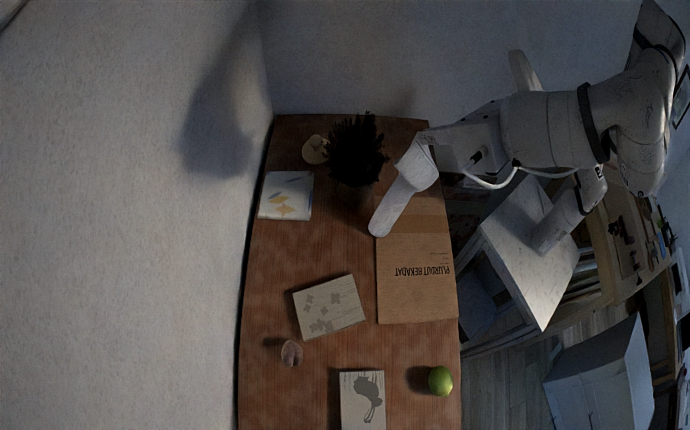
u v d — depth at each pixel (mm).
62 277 85
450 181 1175
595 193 405
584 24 458
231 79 511
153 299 261
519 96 226
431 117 914
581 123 155
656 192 1110
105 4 92
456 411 489
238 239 624
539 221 721
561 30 523
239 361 517
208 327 430
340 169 569
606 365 625
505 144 249
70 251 102
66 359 66
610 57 493
